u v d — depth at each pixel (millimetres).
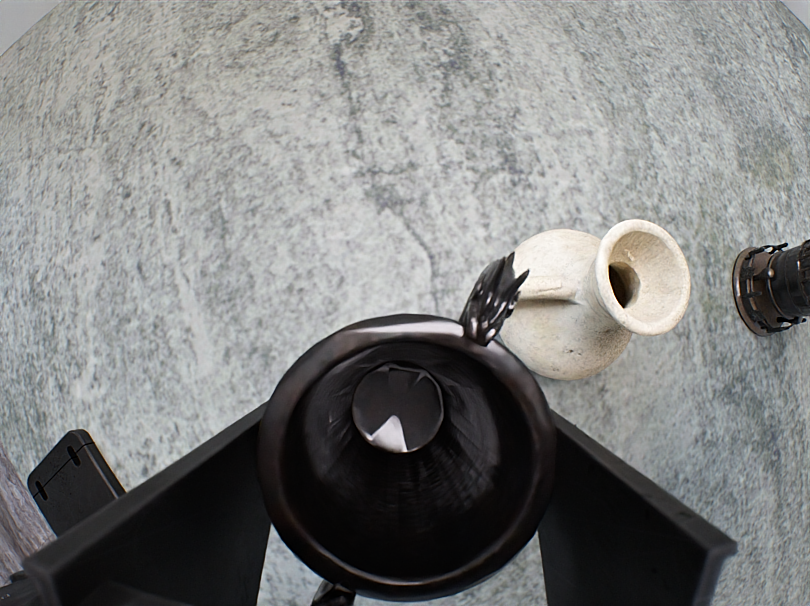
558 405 210
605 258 120
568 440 69
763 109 252
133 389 207
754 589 187
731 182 237
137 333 212
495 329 75
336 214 225
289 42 246
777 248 212
